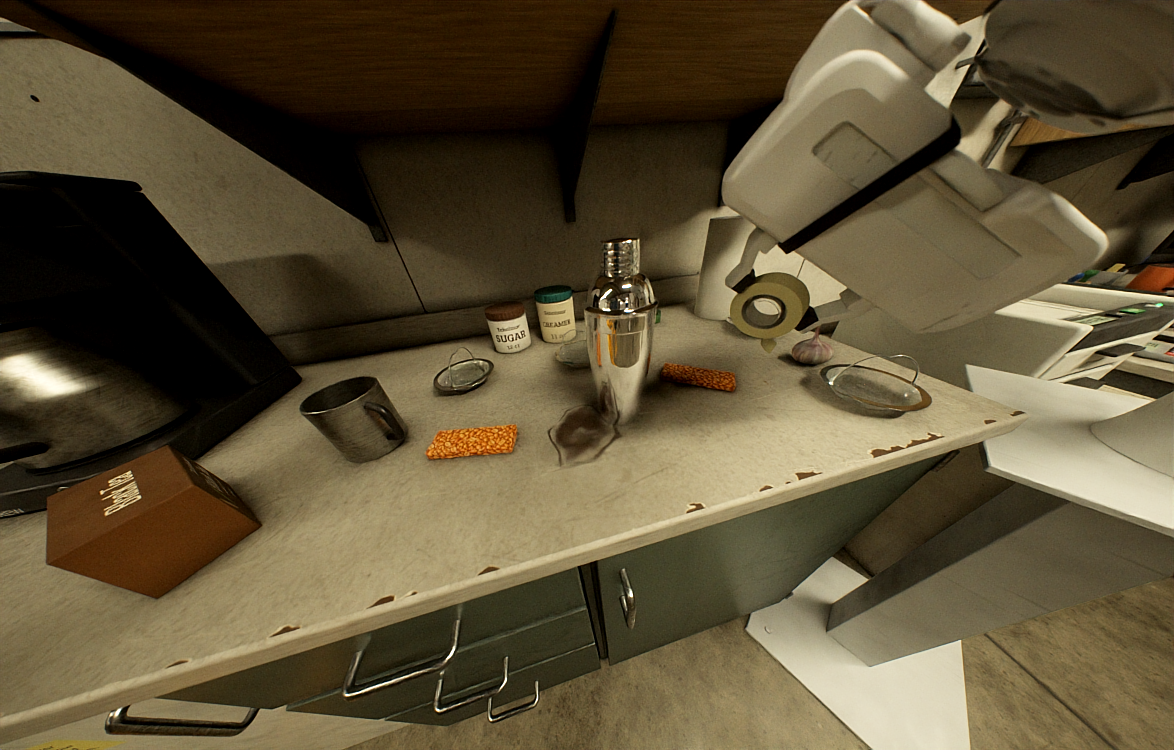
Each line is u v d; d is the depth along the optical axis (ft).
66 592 0.776
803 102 0.417
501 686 1.307
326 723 1.662
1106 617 2.509
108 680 0.605
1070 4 0.294
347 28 0.725
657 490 0.895
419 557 0.776
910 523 2.489
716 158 2.029
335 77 0.939
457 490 0.962
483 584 0.723
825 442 1.006
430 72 0.965
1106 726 2.024
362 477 1.052
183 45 0.727
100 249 1.051
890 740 2.030
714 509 0.826
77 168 1.367
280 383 1.653
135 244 1.149
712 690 2.335
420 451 1.148
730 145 1.968
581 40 0.871
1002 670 2.294
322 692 1.055
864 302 0.620
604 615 1.397
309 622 0.665
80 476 1.005
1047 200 0.394
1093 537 1.164
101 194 1.081
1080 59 0.310
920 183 0.445
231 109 0.950
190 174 1.466
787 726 2.145
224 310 1.430
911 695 2.199
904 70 0.390
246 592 0.736
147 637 0.667
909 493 2.454
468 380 1.634
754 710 2.225
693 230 2.291
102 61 1.221
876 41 0.381
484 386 1.564
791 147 0.457
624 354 0.911
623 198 2.030
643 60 1.025
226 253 1.676
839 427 1.063
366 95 1.079
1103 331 1.651
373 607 0.681
